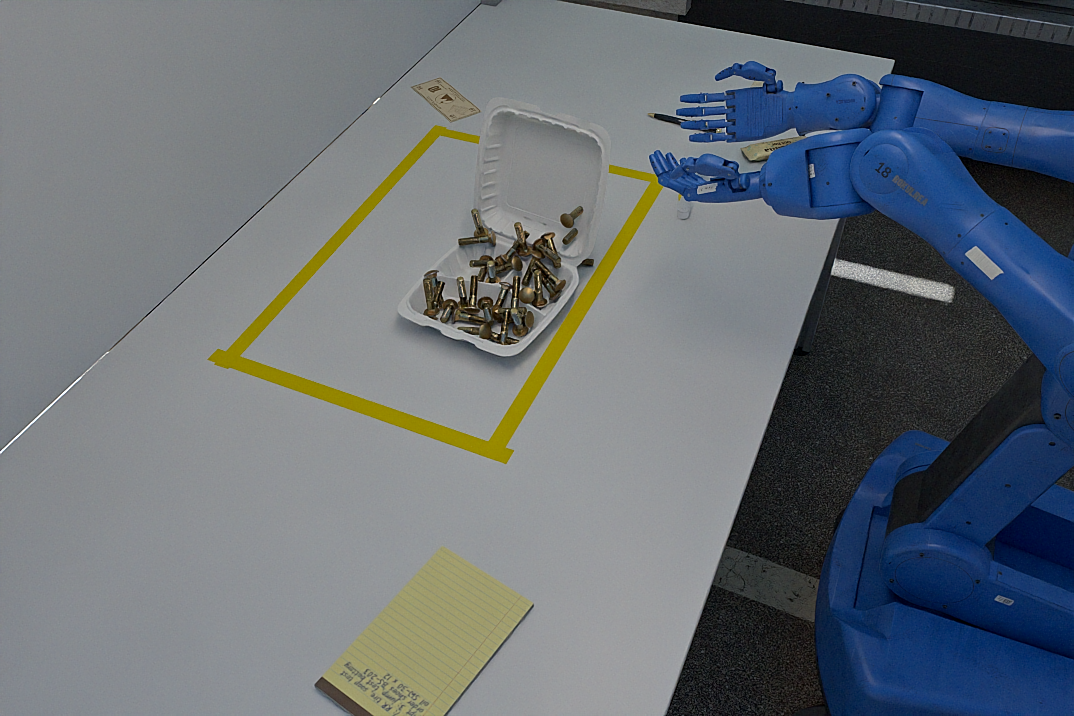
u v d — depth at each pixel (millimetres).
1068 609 1342
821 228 1474
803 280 1387
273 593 1032
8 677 968
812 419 2224
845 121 1336
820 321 2462
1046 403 1123
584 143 1316
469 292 1363
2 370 1149
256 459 1166
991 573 1366
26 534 1093
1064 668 1377
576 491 1123
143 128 1251
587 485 1129
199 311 1362
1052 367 970
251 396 1241
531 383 1249
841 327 2445
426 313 1311
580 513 1100
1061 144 1215
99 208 1219
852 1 2446
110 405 1234
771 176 1120
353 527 1092
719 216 1501
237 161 1448
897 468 1657
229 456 1170
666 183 1214
